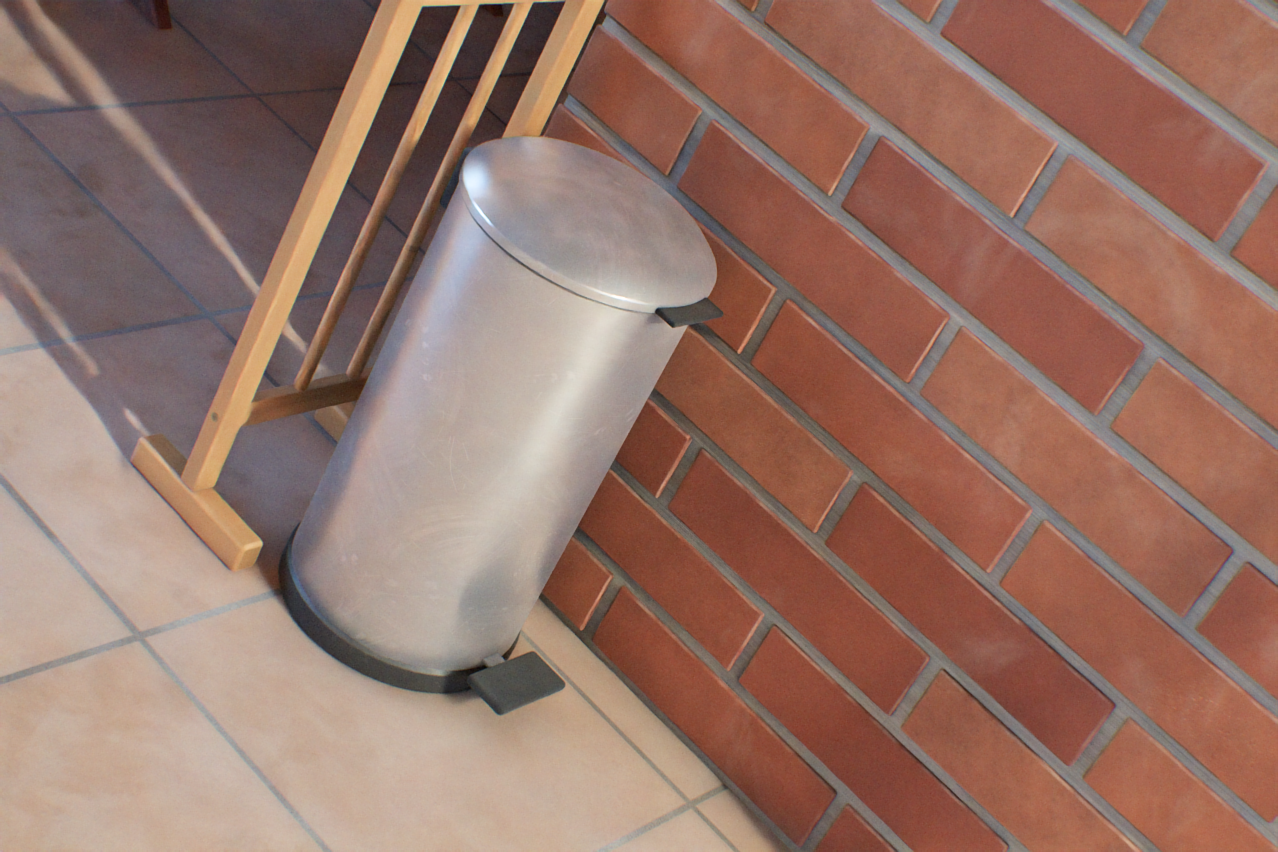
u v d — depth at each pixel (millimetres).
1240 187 1420
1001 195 1527
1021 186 1517
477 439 1570
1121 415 1499
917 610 1627
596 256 1505
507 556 1636
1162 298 1466
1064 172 1494
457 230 1543
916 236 1574
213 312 1995
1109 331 1494
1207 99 1427
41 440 1744
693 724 1779
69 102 2180
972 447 1579
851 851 1703
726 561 1731
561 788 1683
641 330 1534
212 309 1998
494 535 1617
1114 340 1493
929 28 1543
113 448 1776
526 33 2814
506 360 1536
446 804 1614
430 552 1624
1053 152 1500
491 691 1676
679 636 1777
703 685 1766
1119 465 1507
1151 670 1518
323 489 1688
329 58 2510
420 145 2436
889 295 1596
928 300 1577
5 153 2055
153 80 2290
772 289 1659
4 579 1600
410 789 1610
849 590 1664
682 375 1726
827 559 1674
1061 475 1536
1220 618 1479
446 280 1551
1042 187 1510
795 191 1631
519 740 1707
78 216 2024
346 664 1685
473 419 1564
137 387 1855
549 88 1708
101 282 1955
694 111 1676
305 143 2324
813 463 1663
